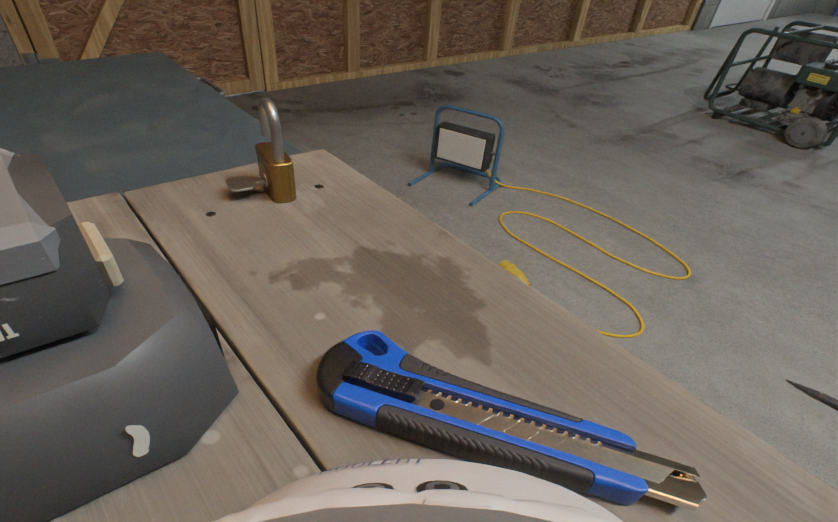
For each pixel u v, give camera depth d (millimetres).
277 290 310
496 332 291
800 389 1307
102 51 2355
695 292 1606
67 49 2278
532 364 273
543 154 2373
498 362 273
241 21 2565
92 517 198
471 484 75
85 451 185
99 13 2230
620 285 1616
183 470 215
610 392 260
